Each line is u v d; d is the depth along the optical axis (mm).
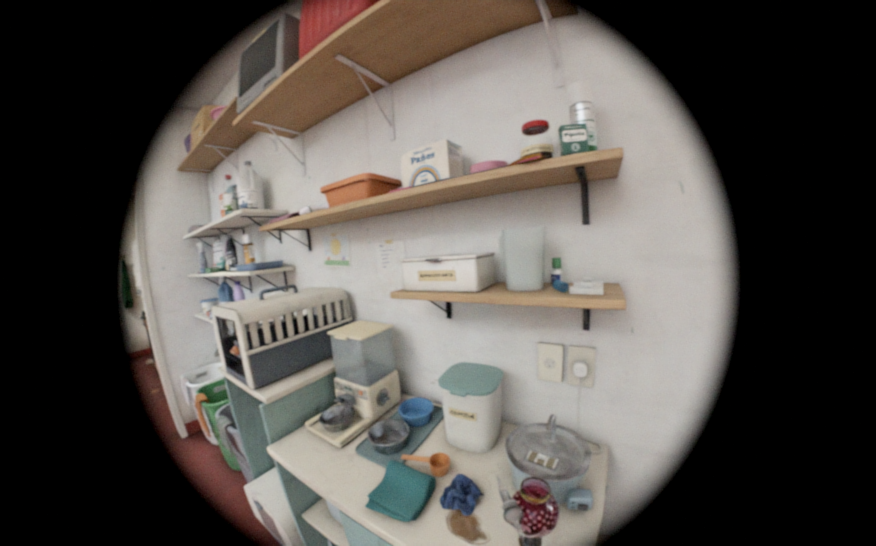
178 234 1904
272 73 877
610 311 679
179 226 1908
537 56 671
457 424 753
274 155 1429
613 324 679
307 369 1016
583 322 713
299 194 1339
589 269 695
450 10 607
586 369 695
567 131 526
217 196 1979
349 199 878
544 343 777
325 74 836
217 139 1486
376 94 987
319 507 919
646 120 565
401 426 842
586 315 647
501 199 796
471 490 611
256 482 1045
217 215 2021
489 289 716
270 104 962
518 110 727
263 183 1532
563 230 716
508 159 766
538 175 579
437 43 740
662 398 628
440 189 664
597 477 594
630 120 585
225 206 1381
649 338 634
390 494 595
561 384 776
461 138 833
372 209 894
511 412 878
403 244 1015
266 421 808
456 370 835
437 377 1026
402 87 920
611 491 722
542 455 588
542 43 656
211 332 2123
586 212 656
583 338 726
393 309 1098
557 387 783
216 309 935
